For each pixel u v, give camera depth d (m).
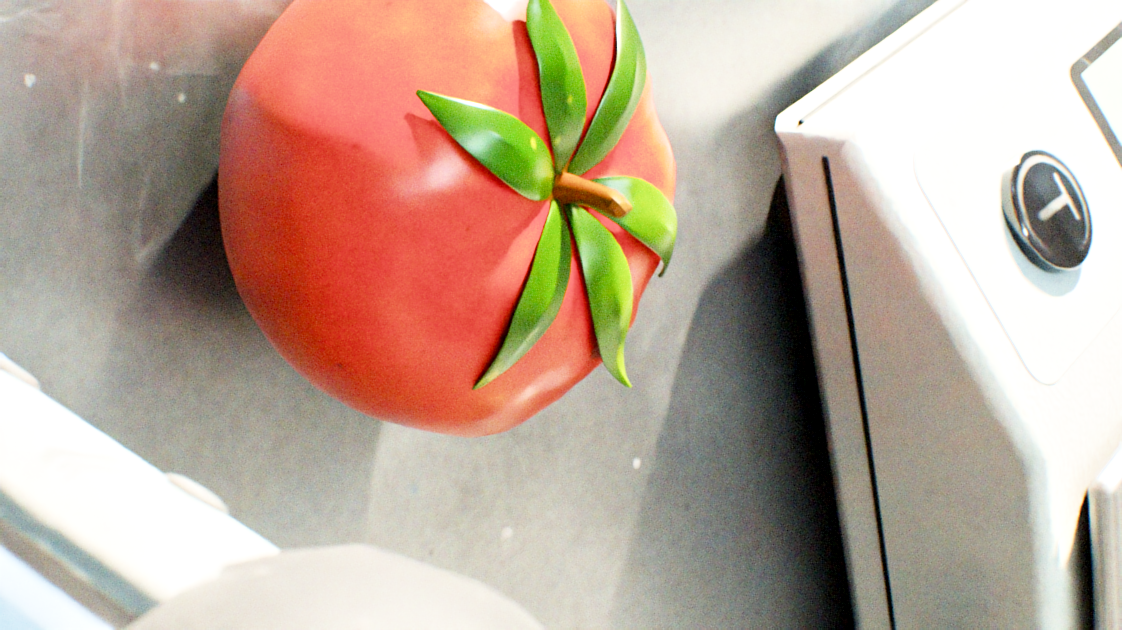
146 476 0.051
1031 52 0.311
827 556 0.334
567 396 0.270
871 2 0.316
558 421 0.269
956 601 0.309
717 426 0.300
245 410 0.223
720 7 0.283
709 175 0.288
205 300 0.216
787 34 0.298
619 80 0.201
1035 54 0.311
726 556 0.309
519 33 0.192
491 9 0.192
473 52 0.189
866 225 0.282
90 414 0.206
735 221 0.295
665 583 0.296
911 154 0.284
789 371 0.314
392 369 0.194
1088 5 0.326
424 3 0.192
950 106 0.293
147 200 0.207
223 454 0.222
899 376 0.293
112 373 0.207
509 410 0.203
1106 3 0.330
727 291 0.296
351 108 0.187
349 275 0.188
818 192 0.286
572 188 0.198
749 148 0.295
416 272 0.188
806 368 0.318
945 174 0.287
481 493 0.259
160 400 0.213
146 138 0.206
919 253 0.280
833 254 0.290
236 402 0.222
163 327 0.212
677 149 0.280
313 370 0.200
